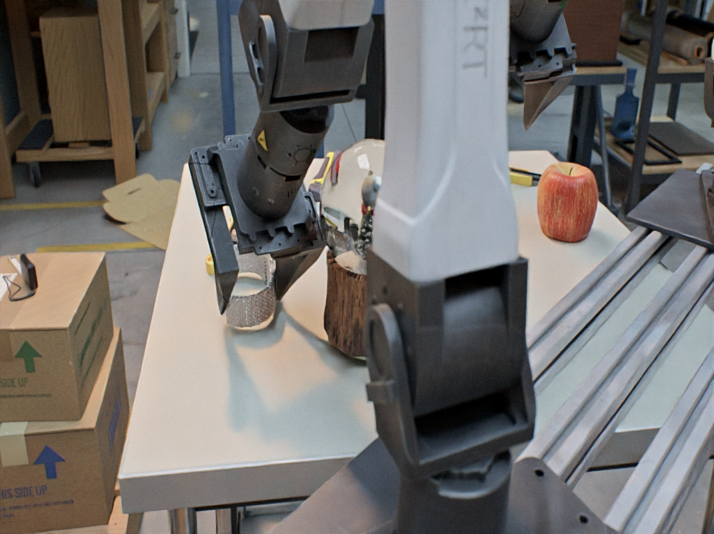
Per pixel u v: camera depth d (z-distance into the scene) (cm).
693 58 280.2
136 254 265.9
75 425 132.4
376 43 280.9
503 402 38.3
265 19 49.4
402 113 34.0
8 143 319.1
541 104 73.9
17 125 331.8
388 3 34.1
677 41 286.7
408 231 33.2
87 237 277.3
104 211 298.1
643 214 82.8
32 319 128.7
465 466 35.7
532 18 66.3
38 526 137.3
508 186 34.2
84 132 318.5
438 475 35.4
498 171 33.6
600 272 72.2
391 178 35.3
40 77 392.9
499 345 35.3
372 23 48.9
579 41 270.0
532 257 82.4
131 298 239.1
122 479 52.4
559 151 369.1
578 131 340.5
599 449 54.5
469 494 35.0
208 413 58.3
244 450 54.7
